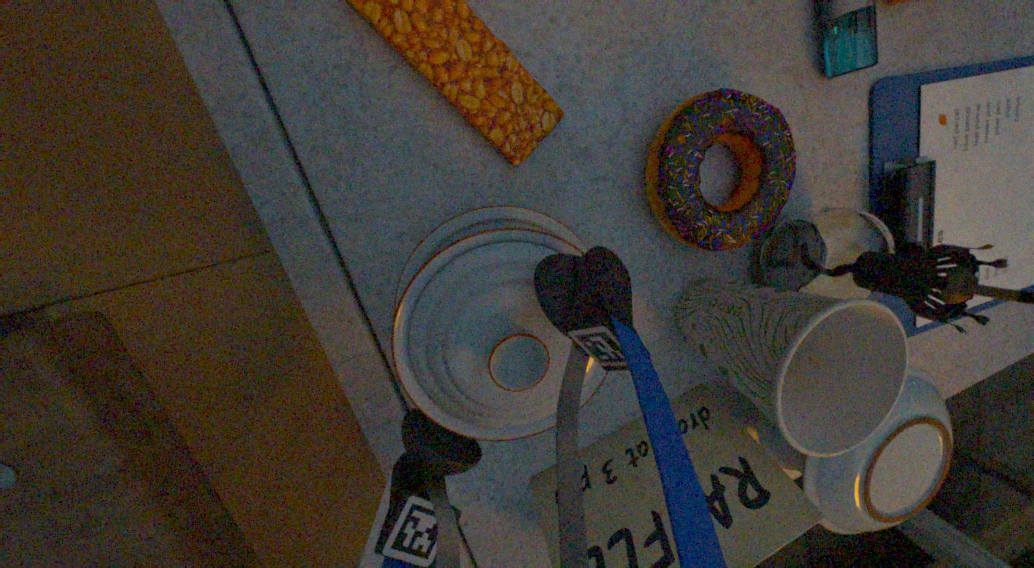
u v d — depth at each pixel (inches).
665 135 8.39
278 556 5.26
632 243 9.72
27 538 3.30
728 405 11.52
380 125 7.73
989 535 51.98
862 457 8.19
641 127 9.24
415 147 7.98
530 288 6.00
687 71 9.31
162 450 3.79
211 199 6.25
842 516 8.65
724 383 11.33
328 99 7.42
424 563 4.97
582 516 3.29
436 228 7.66
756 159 9.27
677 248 10.10
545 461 10.14
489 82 7.62
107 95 4.97
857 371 7.69
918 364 13.58
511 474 9.93
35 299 3.52
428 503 5.20
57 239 3.86
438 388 6.18
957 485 66.32
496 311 5.86
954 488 66.23
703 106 8.32
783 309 6.97
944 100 11.43
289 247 7.67
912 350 13.36
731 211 9.18
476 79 7.55
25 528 3.28
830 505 8.61
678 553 2.13
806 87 10.31
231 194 6.80
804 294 7.35
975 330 14.12
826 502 8.63
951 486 65.88
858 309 7.10
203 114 6.75
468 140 8.23
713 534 2.47
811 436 7.19
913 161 11.04
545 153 8.73
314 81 7.30
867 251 8.70
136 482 3.49
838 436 7.15
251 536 4.94
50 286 3.67
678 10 8.98
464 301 5.84
